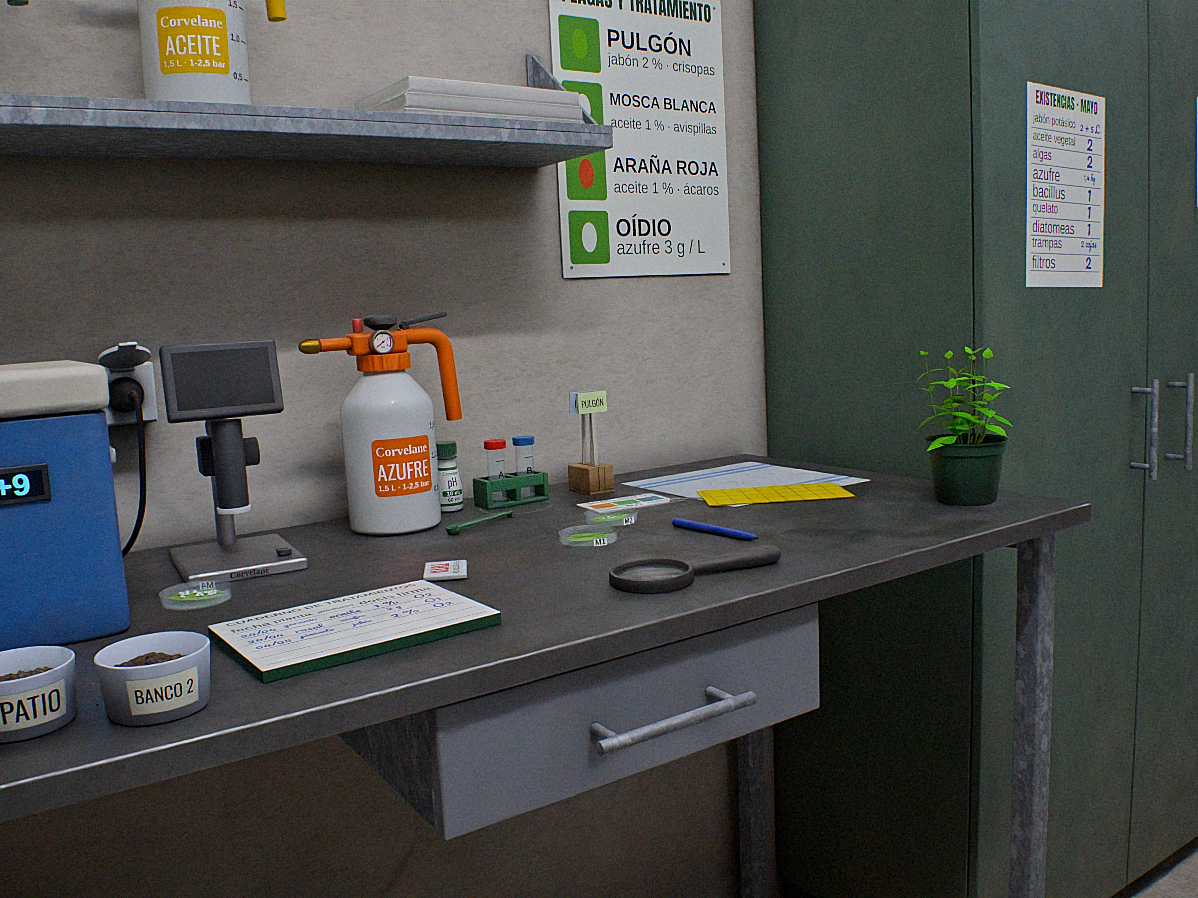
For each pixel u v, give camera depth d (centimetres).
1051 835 165.3
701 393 174.7
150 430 125.9
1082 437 159.5
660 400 170.0
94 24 118.1
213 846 134.6
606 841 171.7
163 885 131.2
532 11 150.4
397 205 141.5
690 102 167.6
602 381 163.2
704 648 93.3
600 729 85.8
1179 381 175.7
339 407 139.4
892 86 151.0
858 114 157.1
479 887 158.5
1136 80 160.4
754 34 174.6
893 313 156.2
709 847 185.2
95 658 70.8
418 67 141.4
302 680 77.7
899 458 158.5
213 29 110.5
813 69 163.7
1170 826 189.6
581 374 160.9
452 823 80.2
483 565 110.6
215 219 128.1
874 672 168.0
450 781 79.8
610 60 158.3
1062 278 152.6
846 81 158.3
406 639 84.3
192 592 102.1
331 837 143.9
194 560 113.0
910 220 151.3
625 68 159.9
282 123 112.3
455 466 141.0
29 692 67.4
